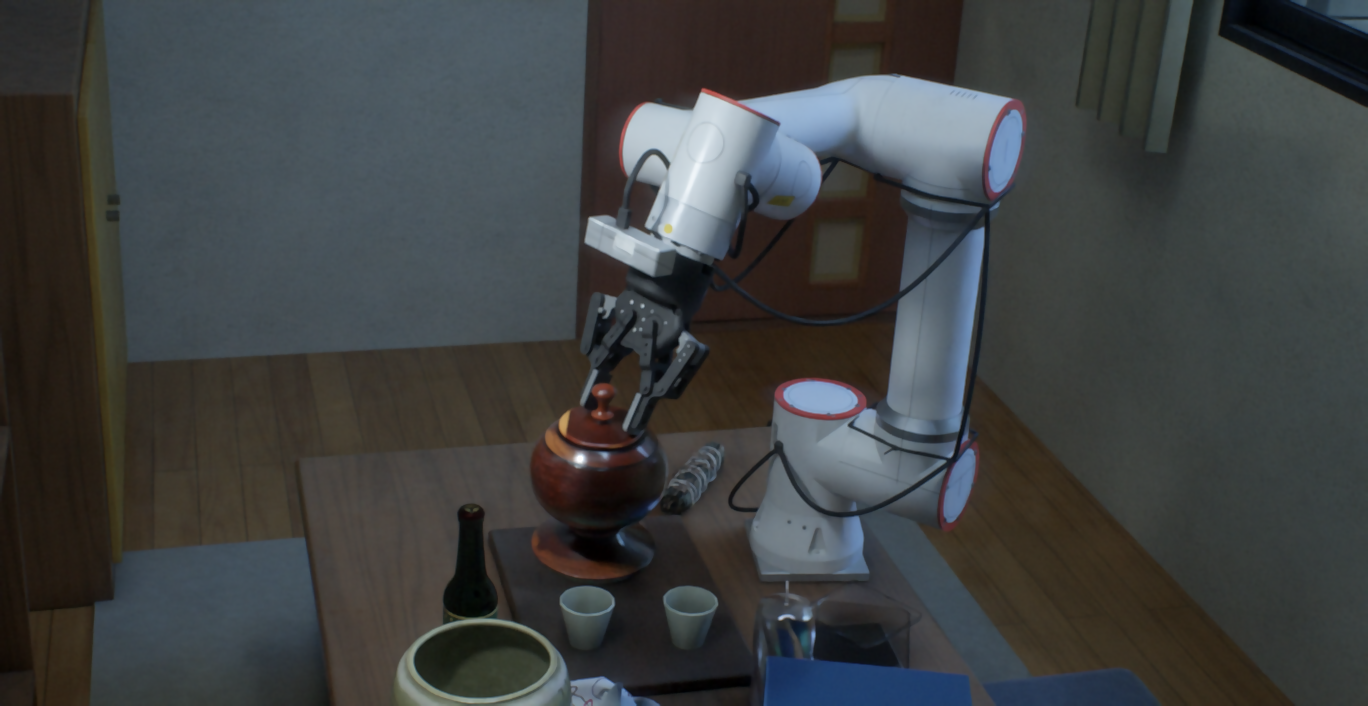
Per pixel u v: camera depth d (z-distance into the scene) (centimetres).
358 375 364.3
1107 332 327.6
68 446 269.9
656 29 369.3
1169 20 281.3
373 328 374.4
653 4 367.0
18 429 266.8
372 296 371.5
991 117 199.6
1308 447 270.1
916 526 319.5
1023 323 360.6
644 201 384.1
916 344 212.7
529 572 225.3
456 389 361.1
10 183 252.0
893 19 382.0
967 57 379.5
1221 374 291.9
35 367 263.6
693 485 246.5
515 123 364.5
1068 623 294.5
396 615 217.5
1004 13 361.4
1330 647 267.4
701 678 206.6
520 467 254.1
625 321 167.0
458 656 189.1
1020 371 363.1
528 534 233.9
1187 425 302.8
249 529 306.0
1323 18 268.5
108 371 273.2
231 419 343.1
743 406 362.1
